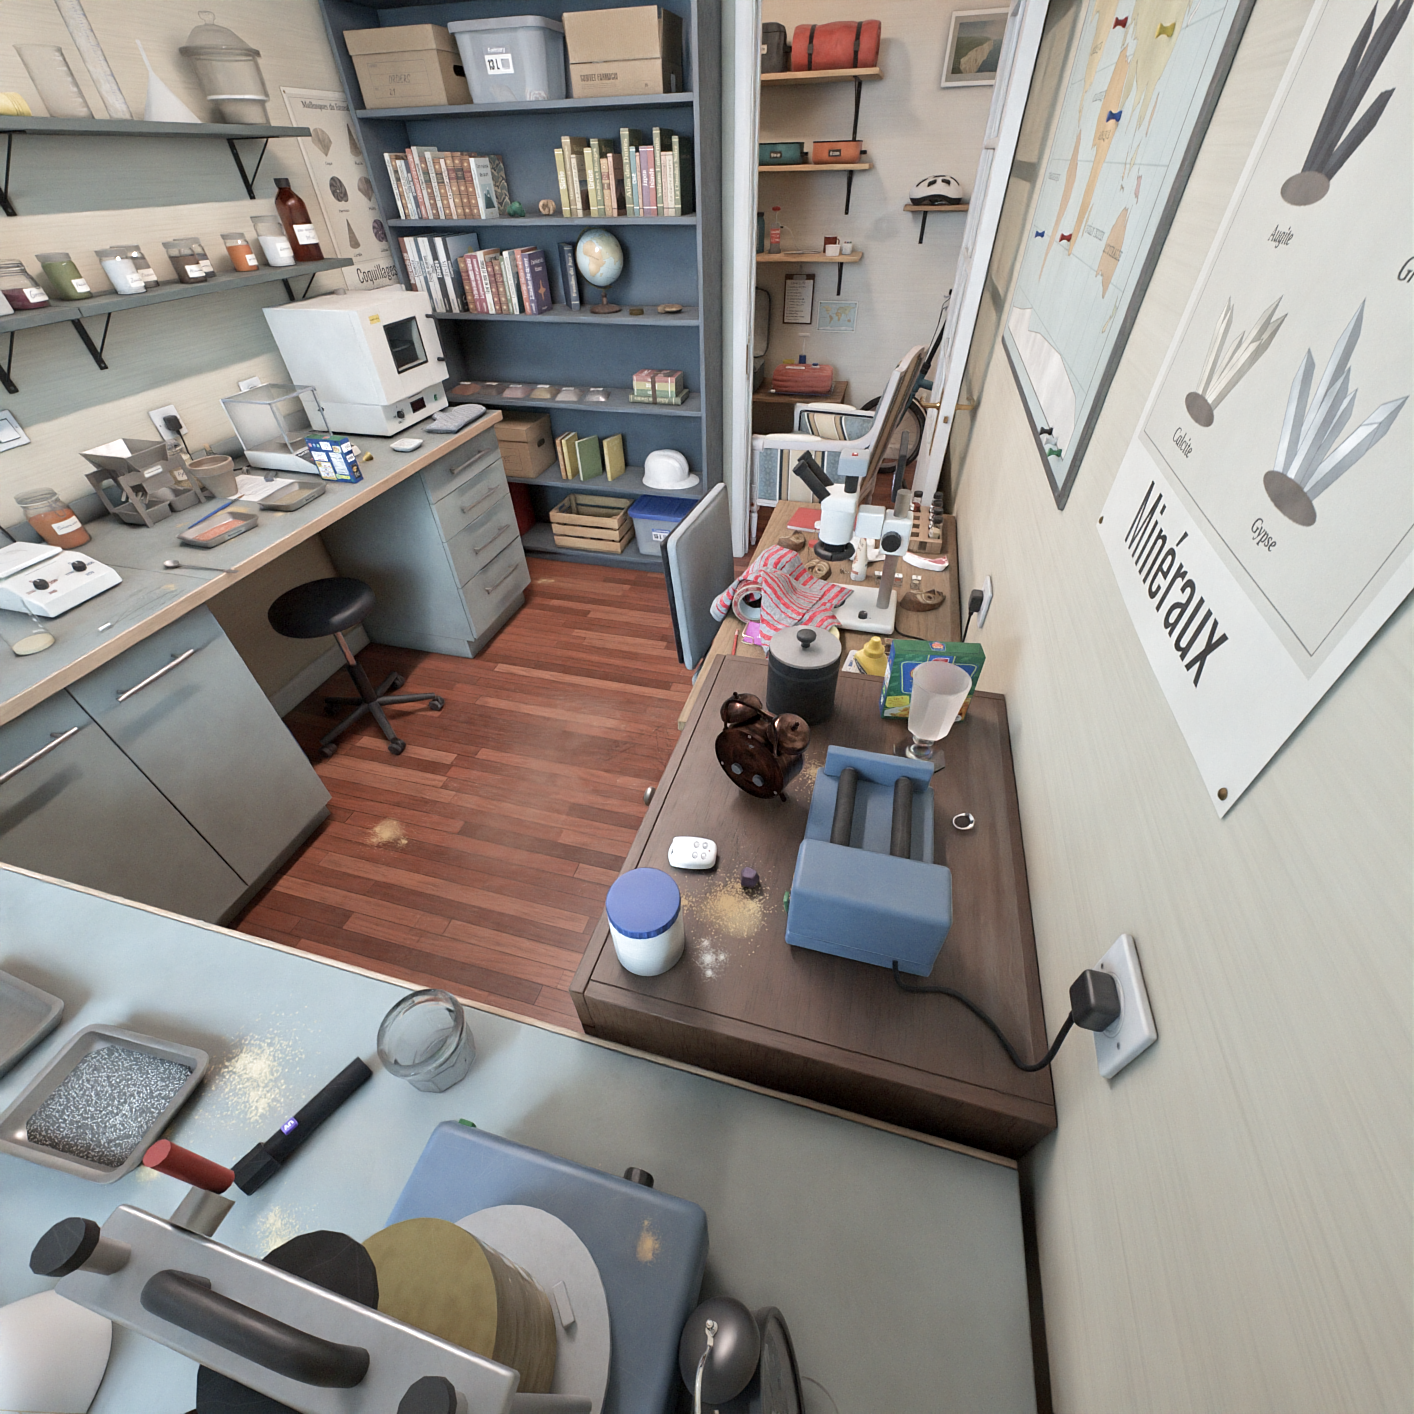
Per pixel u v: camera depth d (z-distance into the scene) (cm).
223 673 161.6
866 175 353.1
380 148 244.5
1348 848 31.3
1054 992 64.0
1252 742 39.5
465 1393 21.0
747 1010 66.1
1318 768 34.2
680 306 258.1
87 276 169.5
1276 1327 30.8
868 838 78.8
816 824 80.6
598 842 200.6
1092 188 99.7
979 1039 63.5
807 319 405.0
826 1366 50.7
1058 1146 57.3
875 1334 52.0
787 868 79.2
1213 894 41.3
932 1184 59.5
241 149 201.8
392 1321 22.4
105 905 84.2
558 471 321.0
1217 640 45.0
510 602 288.1
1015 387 140.9
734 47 214.9
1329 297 39.2
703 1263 51.2
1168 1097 42.4
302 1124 62.2
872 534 145.2
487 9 224.8
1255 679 40.2
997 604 121.5
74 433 172.4
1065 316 103.1
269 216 198.5
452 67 223.6
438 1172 51.1
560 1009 161.3
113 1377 51.1
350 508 186.7
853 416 337.8
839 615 156.6
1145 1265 41.8
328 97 226.7
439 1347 21.9
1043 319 119.6
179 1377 51.0
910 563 181.7
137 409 185.8
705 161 218.7
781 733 77.6
